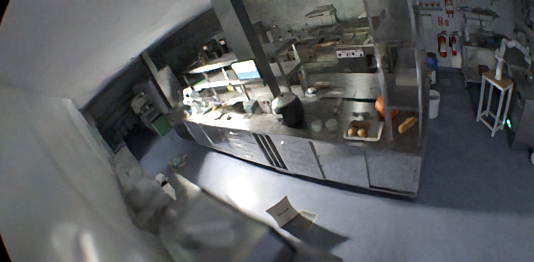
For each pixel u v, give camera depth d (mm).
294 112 2359
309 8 4541
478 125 2455
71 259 145
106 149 4575
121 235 522
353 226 2206
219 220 844
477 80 2902
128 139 7784
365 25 4173
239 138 3116
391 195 2324
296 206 2691
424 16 3283
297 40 5186
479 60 3079
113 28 769
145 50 4030
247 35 2170
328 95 2672
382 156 1932
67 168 426
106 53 1174
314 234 2292
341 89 2683
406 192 2086
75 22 325
